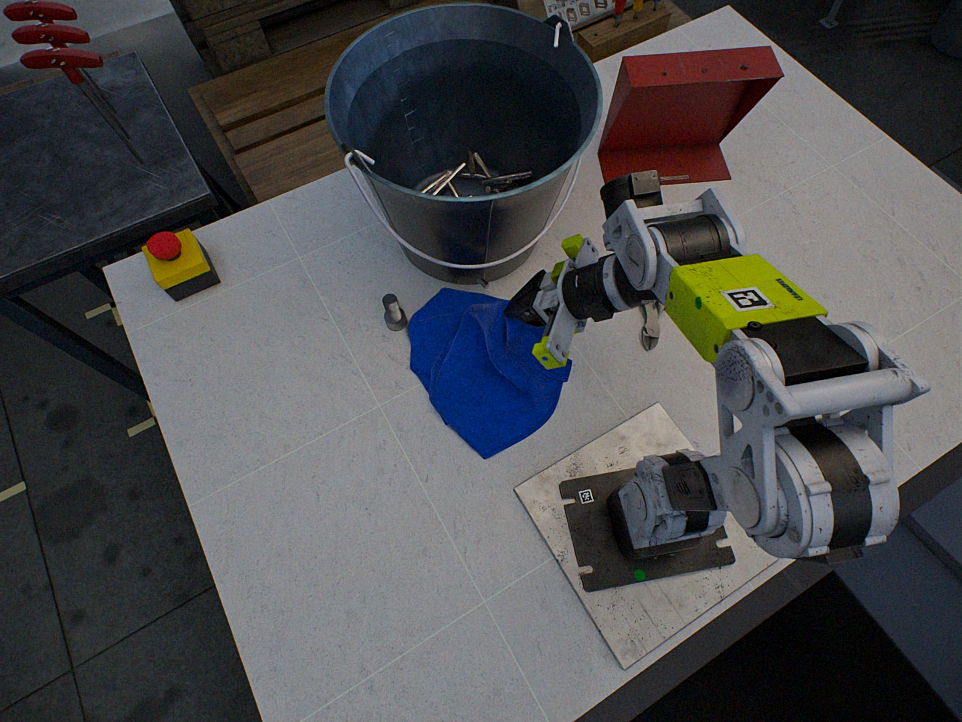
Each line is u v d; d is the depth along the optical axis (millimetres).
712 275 366
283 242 815
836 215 838
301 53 1499
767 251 810
